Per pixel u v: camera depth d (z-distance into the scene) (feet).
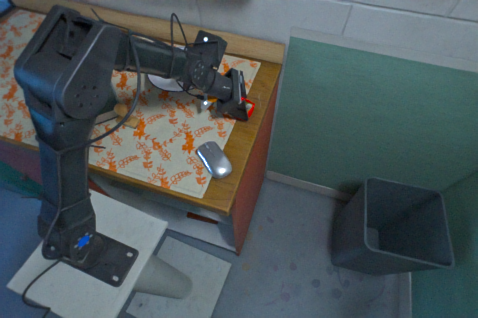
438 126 3.000
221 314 4.161
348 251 3.707
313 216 5.014
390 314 4.177
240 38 2.789
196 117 2.498
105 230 1.850
